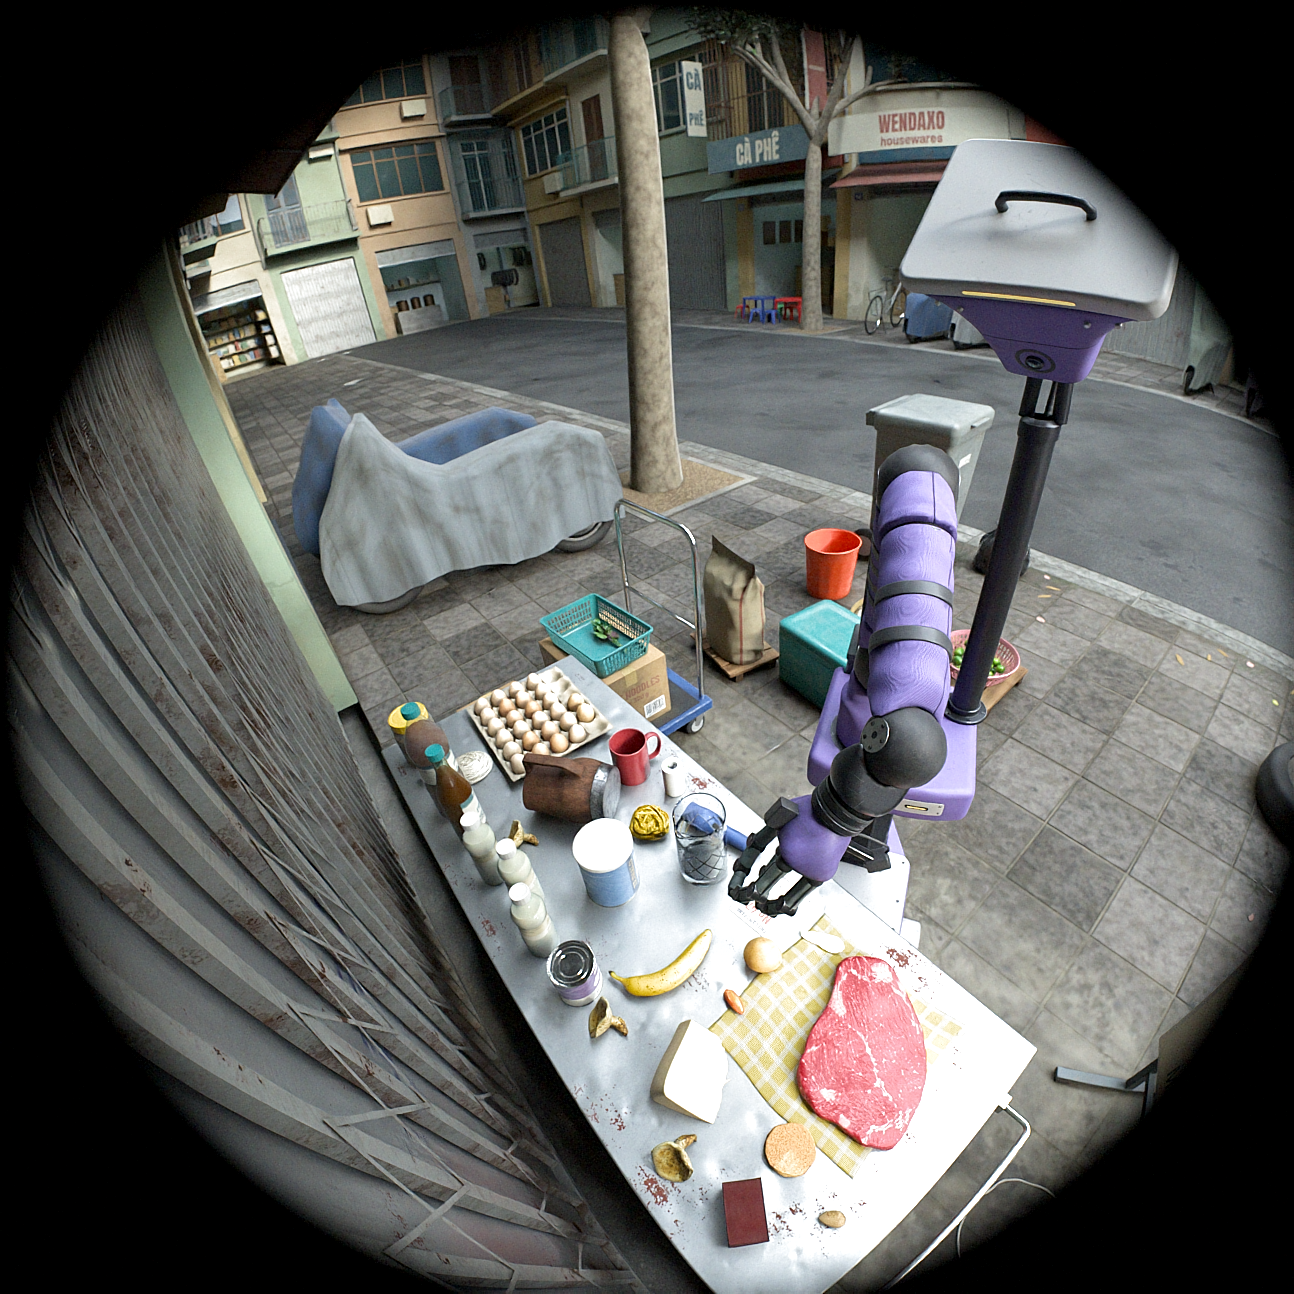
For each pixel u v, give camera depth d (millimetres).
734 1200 624
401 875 1775
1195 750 2036
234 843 535
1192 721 2149
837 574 2982
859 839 1525
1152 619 2706
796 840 555
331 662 2616
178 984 320
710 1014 858
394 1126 534
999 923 1639
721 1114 745
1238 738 2041
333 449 3414
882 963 873
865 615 878
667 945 953
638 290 3681
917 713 497
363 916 948
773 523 3912
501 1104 1135
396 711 1296
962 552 3382
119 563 535
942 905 1710
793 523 3883
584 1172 1341
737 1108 750
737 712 2480
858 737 1000
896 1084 733
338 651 3172
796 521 3903
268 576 2280
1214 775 1927
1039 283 539
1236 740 2035
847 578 3022
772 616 3030
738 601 2439
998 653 2624
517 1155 1001
